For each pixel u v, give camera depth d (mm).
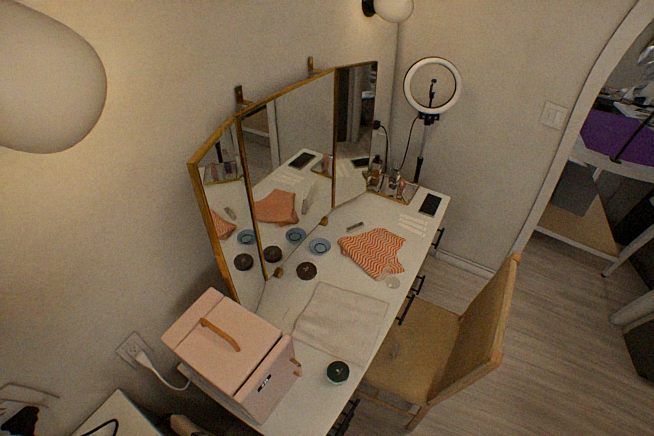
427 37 1318
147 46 432
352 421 1320
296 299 997
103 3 343
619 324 1570
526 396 1324
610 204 2308
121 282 556
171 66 494
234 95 670
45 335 422
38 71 209
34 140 235
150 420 606
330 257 1132
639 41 3288
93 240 472
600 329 1579
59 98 227
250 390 534
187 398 889
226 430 1247
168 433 632
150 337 673
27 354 406
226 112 670
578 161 3308
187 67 527
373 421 1316
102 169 449
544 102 1178
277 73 767
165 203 608
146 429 538
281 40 724
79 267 456
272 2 635
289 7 691
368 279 1059
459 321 1217
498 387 1388
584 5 900
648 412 1248
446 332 1178
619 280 1870
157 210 595
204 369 553
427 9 1226
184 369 792
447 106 1342
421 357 1107
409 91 1307
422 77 1463
